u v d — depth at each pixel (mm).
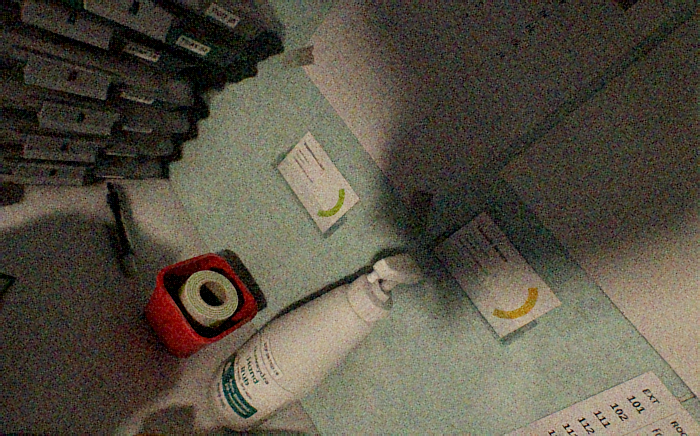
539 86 259
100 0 222
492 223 279
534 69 259
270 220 392
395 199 321
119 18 235
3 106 258
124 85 309
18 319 265
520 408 286
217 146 421
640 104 232
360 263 343
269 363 282
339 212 344
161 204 436
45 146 302
